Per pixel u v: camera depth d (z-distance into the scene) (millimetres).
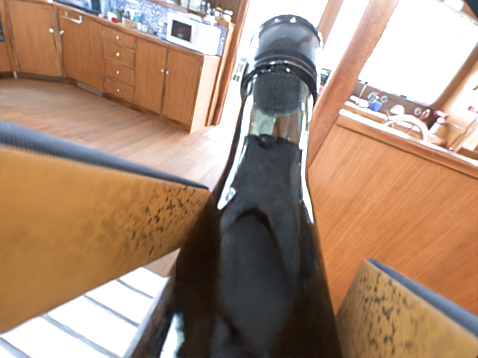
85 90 2957
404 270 598
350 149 492
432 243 537
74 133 2030
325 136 491
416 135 2079
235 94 5476
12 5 2267
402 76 3141
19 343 260
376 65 3170
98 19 2366
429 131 2152
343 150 498
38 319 284
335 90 442
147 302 338
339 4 2186
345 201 555
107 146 2009
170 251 60
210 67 2478
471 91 1944
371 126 448
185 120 2662
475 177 433
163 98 2609
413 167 469
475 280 548
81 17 2438
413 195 497
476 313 592
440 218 503
